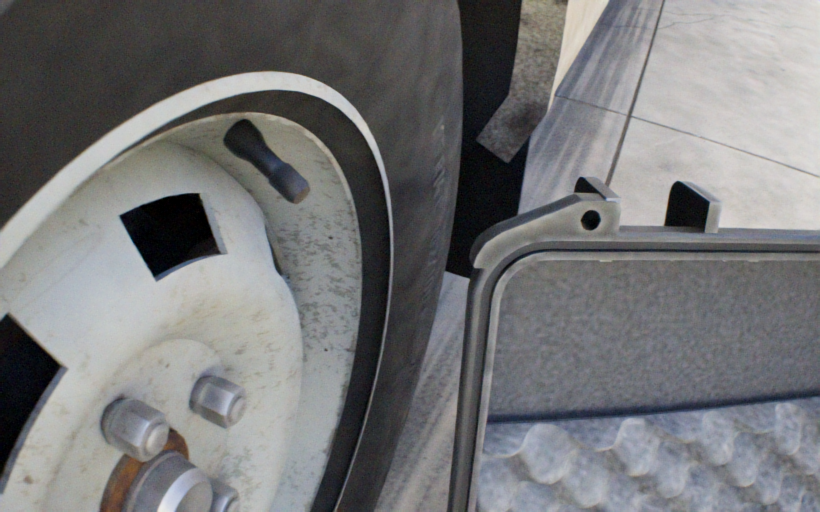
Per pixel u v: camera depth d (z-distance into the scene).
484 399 0.302
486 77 0.553
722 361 0.356
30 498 0.188
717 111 1.438
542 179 1.144
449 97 0.394
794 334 0.355
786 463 0.366
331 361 0.451
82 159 0.155
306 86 0.250
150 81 0.166
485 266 0.277
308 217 0.388
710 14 2.057
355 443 0.472
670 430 0.338
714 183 1.186
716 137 1.334
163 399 0.295
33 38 0.118
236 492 0.345
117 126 0.164
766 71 1.698
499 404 0.350
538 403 0.353
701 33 1.875
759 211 1.127
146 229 0.350
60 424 0.197
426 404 0.764
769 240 0.285
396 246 0.415
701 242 0.285
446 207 0.463
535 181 1.138
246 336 0.329
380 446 0.500
